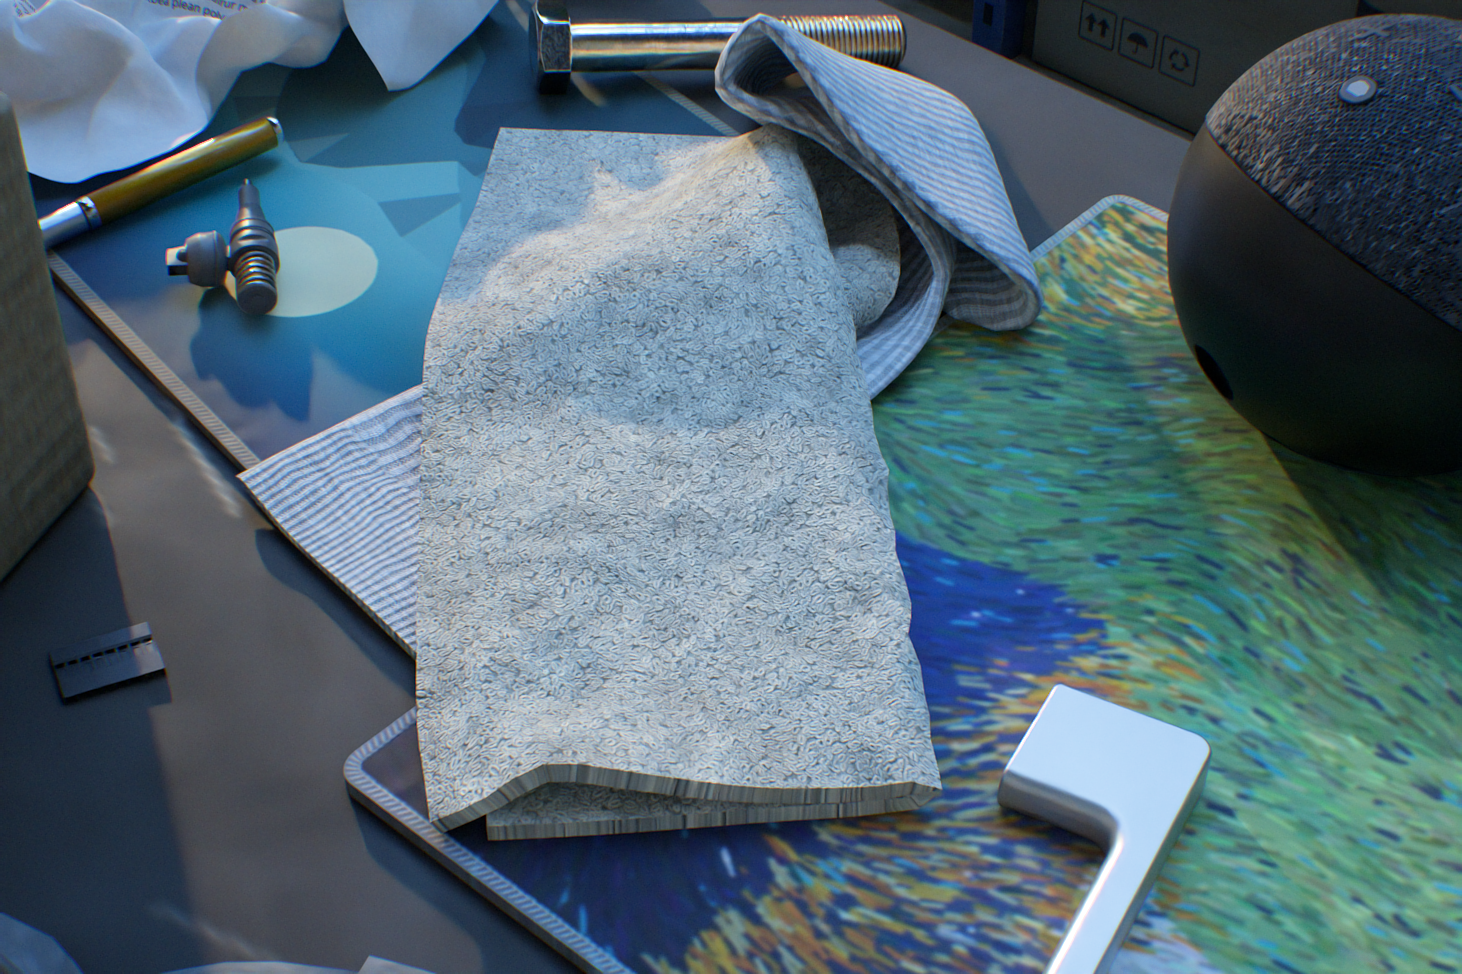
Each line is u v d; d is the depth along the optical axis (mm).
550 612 445
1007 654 451
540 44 585
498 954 402
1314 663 450
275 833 422
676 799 418
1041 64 2161
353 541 473
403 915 408
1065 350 522
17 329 448
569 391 492
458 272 529
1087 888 409
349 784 426
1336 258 443
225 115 593
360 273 543
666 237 512
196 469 496
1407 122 441
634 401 490
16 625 460
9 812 424
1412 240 437
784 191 516
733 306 498
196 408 506
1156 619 459
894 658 436
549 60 586
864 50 607
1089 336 526
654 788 412
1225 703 442
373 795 423
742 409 485
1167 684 445
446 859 414
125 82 583
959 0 2251
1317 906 406
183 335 525
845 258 524
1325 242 444
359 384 512
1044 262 547
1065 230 556
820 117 533
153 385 517
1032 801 415
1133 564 470
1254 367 466
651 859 413
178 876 414
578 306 501
